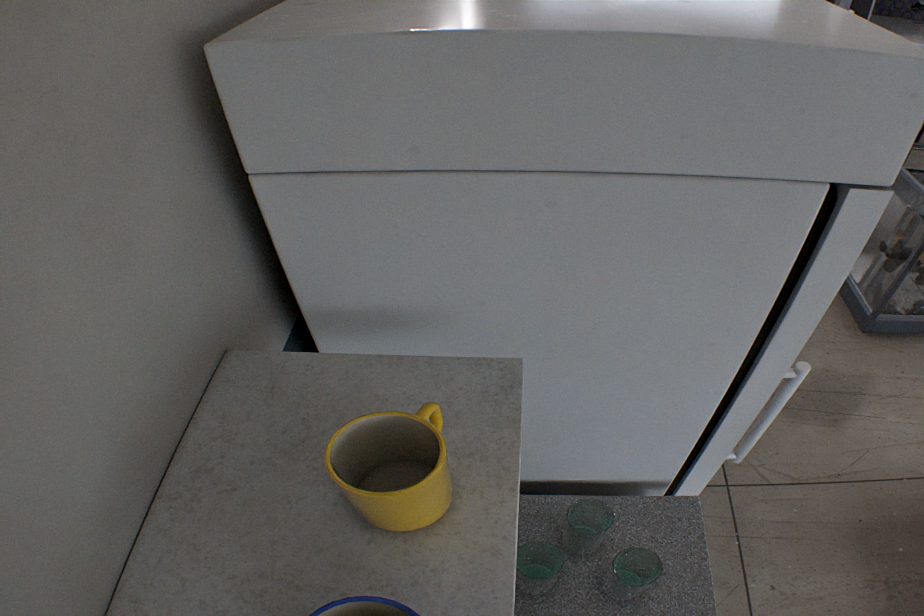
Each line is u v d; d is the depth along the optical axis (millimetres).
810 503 1841
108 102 390
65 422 365
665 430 873
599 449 930
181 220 512
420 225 569
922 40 4189
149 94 439
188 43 483
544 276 618
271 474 486
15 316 321
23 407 326
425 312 674
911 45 423
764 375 748
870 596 1557
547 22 425
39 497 332
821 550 1700
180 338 519
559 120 469
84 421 385
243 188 631
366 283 639
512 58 426
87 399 389
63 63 335
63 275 364
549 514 967
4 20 276
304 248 600
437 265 612
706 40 403
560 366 747
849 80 416
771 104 442
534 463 981
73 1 329
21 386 325
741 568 1675
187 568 413
